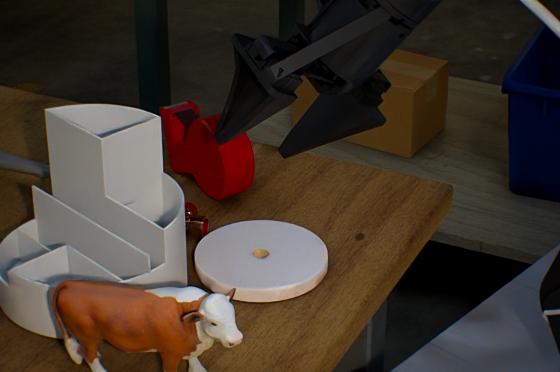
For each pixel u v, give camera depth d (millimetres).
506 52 3417
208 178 1092
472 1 3741
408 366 1004
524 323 1054
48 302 912
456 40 3488
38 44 3459
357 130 1035
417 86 2415
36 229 1018
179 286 959
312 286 981
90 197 976
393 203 1098
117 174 961
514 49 3435
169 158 1168
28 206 1093
